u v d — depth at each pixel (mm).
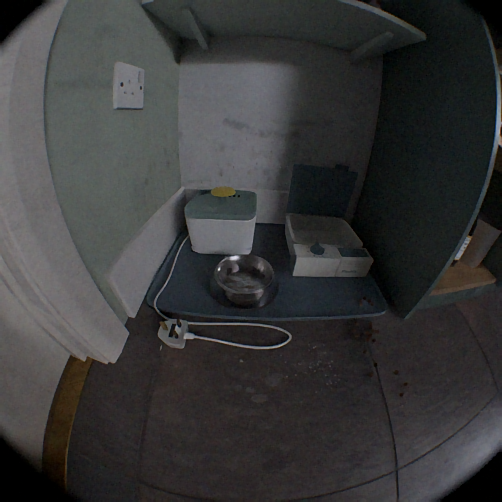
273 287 368
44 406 89
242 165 543
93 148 191
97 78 142
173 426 164
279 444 156
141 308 331
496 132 101
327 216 617
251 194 546
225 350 283
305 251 424
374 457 112
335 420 181
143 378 218
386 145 407
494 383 113
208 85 405
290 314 350
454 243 223
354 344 294
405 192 356
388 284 407
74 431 93
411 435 123
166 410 183
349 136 481
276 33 292
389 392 205
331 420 182
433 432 109
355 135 477
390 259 410
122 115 231
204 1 144
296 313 352
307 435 165
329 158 524
